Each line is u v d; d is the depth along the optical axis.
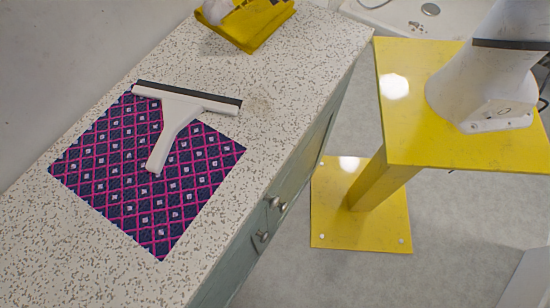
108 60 0.584
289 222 1.327
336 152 1.471
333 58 0.625
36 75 0.478
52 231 0.477
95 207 0.491
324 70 0.611
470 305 1.172
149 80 0.607
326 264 1.249
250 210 0.490
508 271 1.224
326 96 0.583
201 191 0.501
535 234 1.286
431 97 0.605
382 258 1.256
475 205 1.347
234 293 1.054
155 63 0.626
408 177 0.923
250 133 0.550
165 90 0.575
